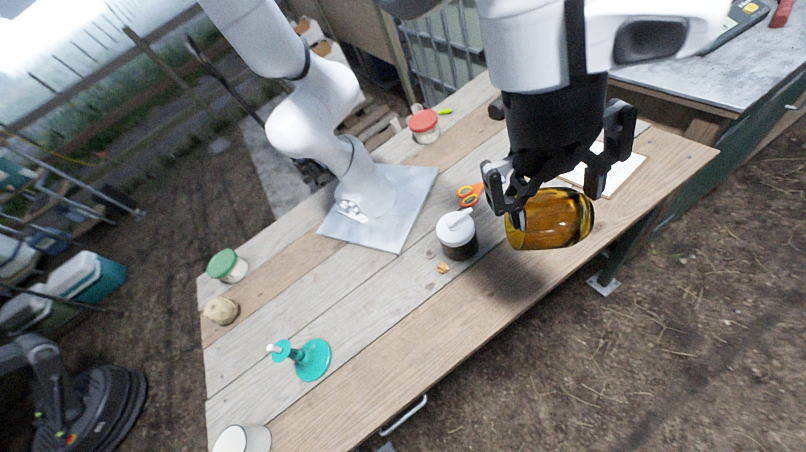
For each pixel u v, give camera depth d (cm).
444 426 121.1
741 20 71.3
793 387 94.6
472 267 68.6
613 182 67.8
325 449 58.0
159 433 165.8
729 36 71.2
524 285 62.3
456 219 62.7
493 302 62.5
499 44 17.9
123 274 266.9
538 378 119.2
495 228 72.2
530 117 21.0
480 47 119.6
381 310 70.6
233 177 302.3
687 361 106.6
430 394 129.4
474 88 107.2
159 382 186.2
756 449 90.2
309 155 62.7
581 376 114.7
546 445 107.2
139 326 223.0
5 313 236.2
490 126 93.1
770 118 94.0
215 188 302.7
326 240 90.2
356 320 71.4
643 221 85.6
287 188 256.2
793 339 100.5
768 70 64.8
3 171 276.8
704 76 69.7
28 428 203.7
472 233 63.6
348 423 59.2
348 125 268.4
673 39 14.3
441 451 116.9
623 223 62.3
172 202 318.9
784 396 94.2
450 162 90.4
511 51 17.6
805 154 130.8
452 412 122.9
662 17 13.9
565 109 19.8
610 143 28.1
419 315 66.6
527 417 113.5
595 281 131.0
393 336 66.0
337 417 60.6
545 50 16.6
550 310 131.4
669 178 64.2
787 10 68.5
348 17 215.7
